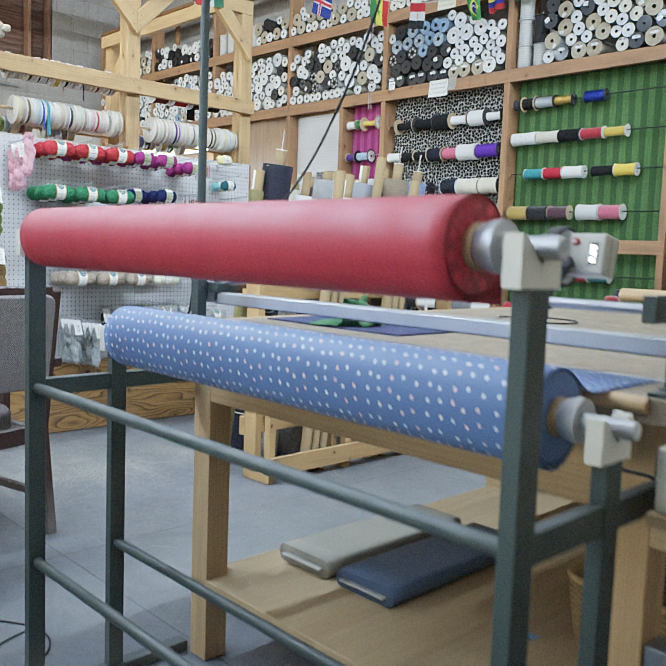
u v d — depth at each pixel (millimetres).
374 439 1624
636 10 4905
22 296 2742
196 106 5078
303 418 1780
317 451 3876
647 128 5006
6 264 4297
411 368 1201
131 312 1827
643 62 4887
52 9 9569
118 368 1945
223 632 2141
